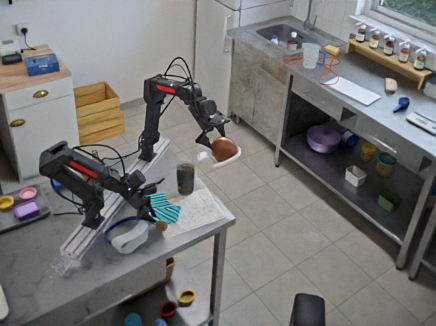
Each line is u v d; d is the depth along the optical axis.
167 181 2.184
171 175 2.221
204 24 4.077
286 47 3.867
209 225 1.964
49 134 3.304
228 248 2.968
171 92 1.913
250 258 2.909
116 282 1.736
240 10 3.707
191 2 4.183
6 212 1.967
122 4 3.794
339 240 3.069
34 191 2.040
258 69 3.614
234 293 2.692
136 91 4.264
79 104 3.910
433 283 2.817
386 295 2.730
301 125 3.721
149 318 2.298
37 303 1.620
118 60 4.006
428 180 2.531
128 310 2.330
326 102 2.997
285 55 3.351
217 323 2.388
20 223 1.895
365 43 3.343
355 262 2.923
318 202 3.363
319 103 2.992
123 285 1.787
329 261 2.919
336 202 3.372
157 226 1.902
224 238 2.081
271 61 3.331
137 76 4.196
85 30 3.706
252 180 3.531
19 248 1.815
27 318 1.571
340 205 3.348
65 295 1.651
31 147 3.266
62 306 1.624
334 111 2.958
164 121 4.141
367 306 2.662
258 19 3.858
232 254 2.929
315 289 2.741
